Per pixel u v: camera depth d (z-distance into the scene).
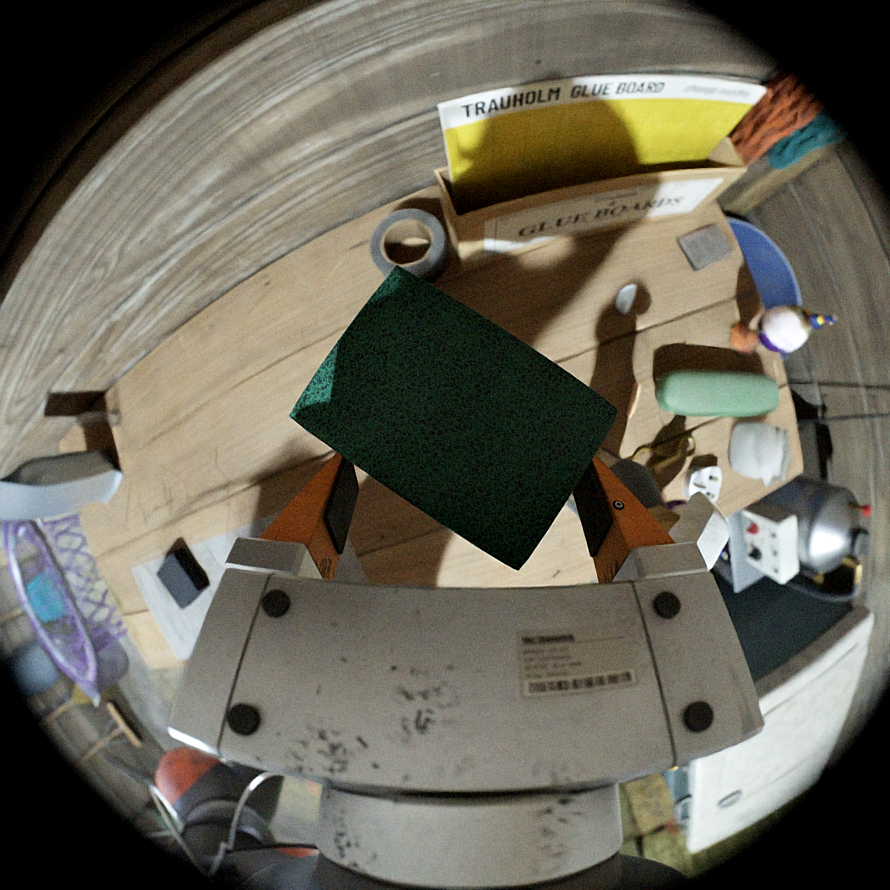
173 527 0.499
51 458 0.367
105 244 0.229
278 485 0.469
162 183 0.213
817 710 0.494
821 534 0.552
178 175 0.217
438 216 0.414
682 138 0.251
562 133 0.240
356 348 0.122
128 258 0.271
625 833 0.948
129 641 1.656
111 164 0.155
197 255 0.342
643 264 0.395
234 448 0.470
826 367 0.706
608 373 0.415
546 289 0.411
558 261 0.406
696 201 0.331
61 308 0.254
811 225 0.553
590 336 0.412
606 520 0.107
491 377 0.122
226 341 0.457
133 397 0.485
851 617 0.515
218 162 0.231
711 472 0.394
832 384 0.700
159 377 0.475
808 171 0.461
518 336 0.421
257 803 0.387
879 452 0.558
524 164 0.282
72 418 0.492
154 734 1.803
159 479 0.493
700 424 0.410
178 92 0.136
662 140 0.257
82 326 0.310
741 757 0.526
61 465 0.380
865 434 0.605
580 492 0.133
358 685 0.053
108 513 0.519
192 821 0.214
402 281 0.124
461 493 0.120
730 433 0.405
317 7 0.120
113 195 0.186
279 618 0.062
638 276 0.398
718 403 0.356
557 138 0.247
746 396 0.350
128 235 0.242
